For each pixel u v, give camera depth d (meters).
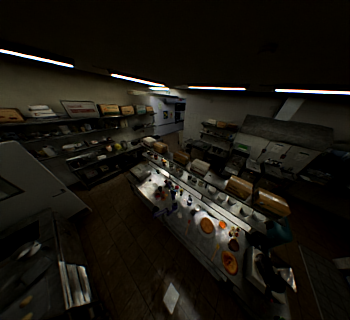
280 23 0.450
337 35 0.483
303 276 1.737
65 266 1.105
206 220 1.483
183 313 1.334
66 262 1.204
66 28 0.670
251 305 1.117
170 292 1.476
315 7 0.365
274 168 2.989
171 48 0.790
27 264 1.062
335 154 3.813
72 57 1.328
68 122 2.377
